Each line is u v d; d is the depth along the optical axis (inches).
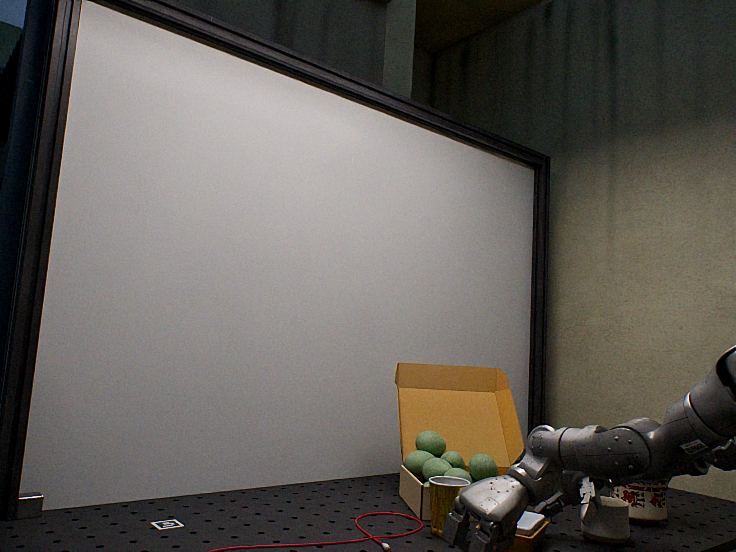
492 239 75.74
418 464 51.95
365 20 69.74
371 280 62.96
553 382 83.73
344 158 61.70
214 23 51.76
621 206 79.22
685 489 68.85
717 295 68.82
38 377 43.06
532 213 81.36
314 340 58.04
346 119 62.17
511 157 78.67
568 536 44.20
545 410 84.15
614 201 80.08
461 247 72.02
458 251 71.65
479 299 73.50
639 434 29.48
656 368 73.09
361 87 61.72
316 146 59.58
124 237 47.42
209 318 51.45
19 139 46.18
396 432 63.85
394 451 63.52
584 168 84.20
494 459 56.02
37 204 42.29
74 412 44.40
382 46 71.25
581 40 87.22
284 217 56.76
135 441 47.00
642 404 73.84
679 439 27.57
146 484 47.33
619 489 49.62
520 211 79.72
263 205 55.42
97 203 46.30
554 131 88.85
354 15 68.69
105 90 47.19
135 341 47.46
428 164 69.35
